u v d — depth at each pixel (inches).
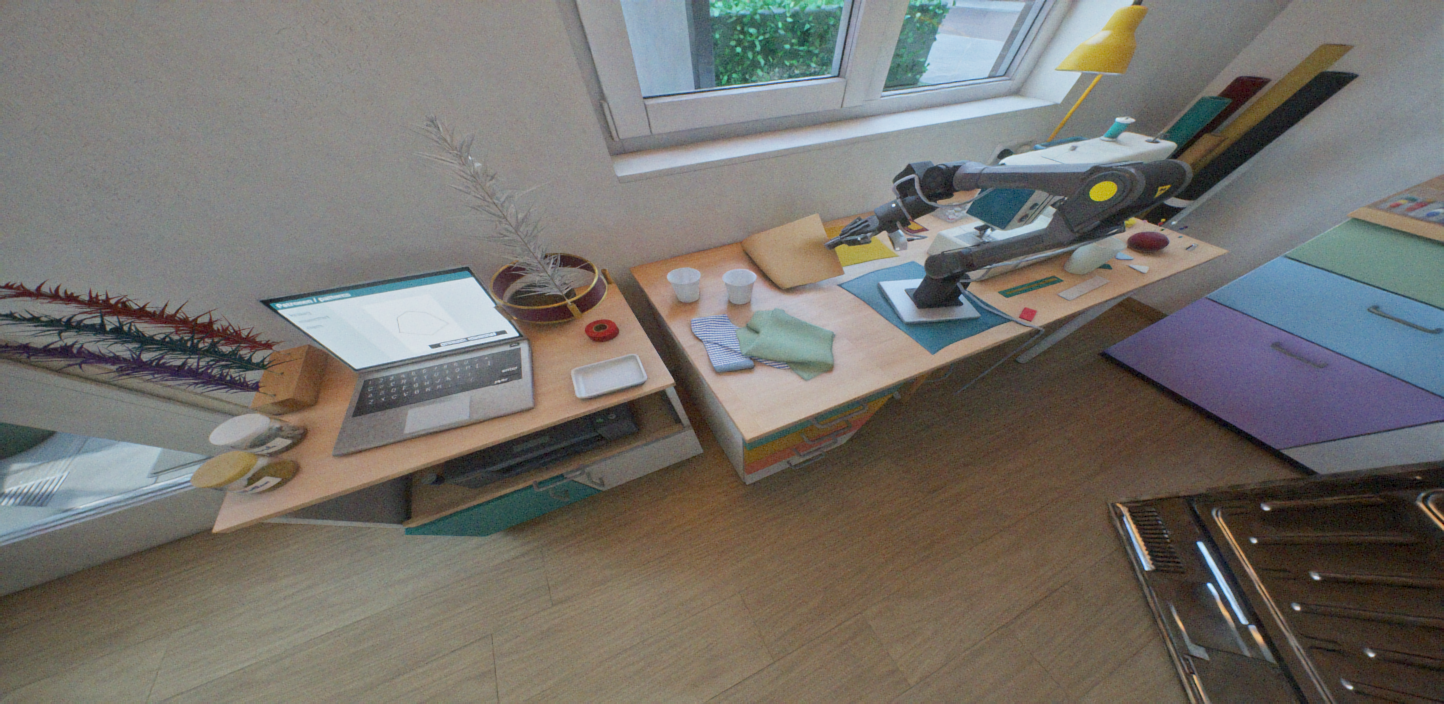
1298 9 42.60
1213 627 31.77
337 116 19.56
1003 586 39.56
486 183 16.22
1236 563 31.59
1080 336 65.64
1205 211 56.18
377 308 24.98
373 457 23.53
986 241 33.26
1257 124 41.72
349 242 24.84
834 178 37.53
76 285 21.13
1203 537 34.49
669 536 43.35
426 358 28.45
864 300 32.27
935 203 26.59
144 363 18.93
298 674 35.19
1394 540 24.34
